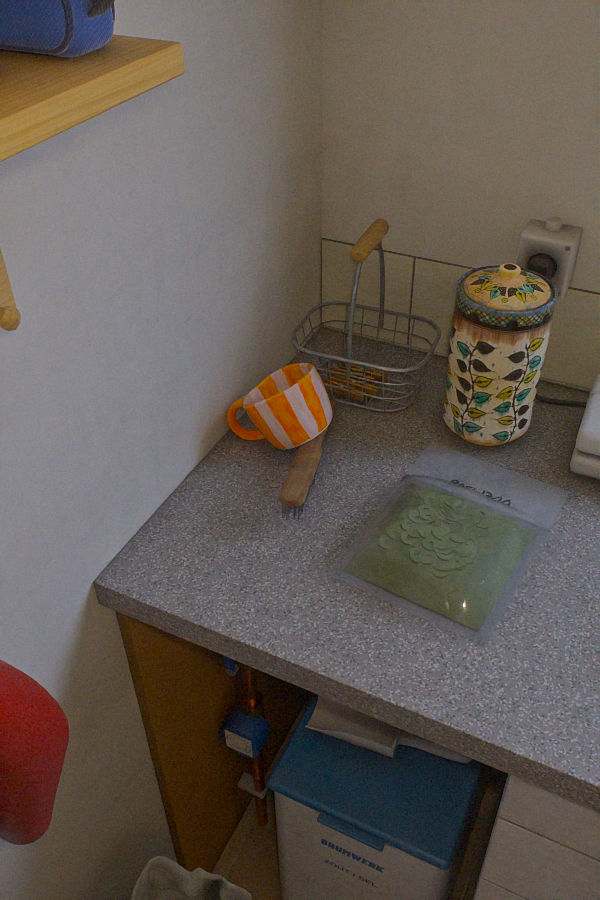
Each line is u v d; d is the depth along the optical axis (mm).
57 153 687
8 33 442
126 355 859
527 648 839
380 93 1073
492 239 1122
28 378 731
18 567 792
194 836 1398
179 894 1114
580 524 976
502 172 1062
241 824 1610
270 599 893
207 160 898
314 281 1264
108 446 875
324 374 1217
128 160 775
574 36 935
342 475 1050
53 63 442
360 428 1125
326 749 1230
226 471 1059
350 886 1277
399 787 1182
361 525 980
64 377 776
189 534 972
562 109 986
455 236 1144
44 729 626
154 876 1082
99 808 1089
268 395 1101
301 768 1207
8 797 672
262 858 1559
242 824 1610
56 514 824
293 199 1119
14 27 438
